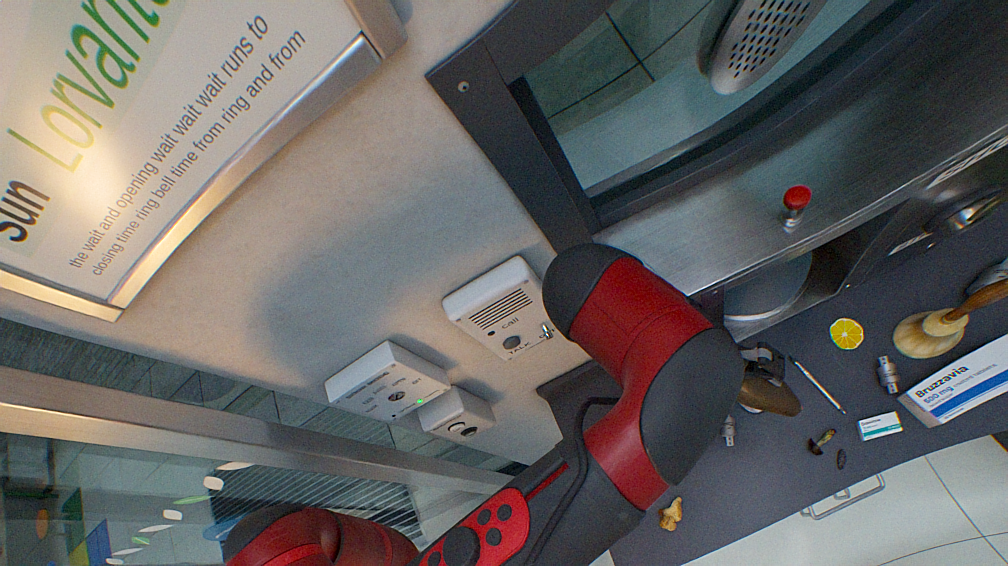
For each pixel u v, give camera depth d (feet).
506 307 1.922
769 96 1.715
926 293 2.266
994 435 4.126
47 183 0.867
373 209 1.351
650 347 1.049
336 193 1.239
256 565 1.506
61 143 0.818
